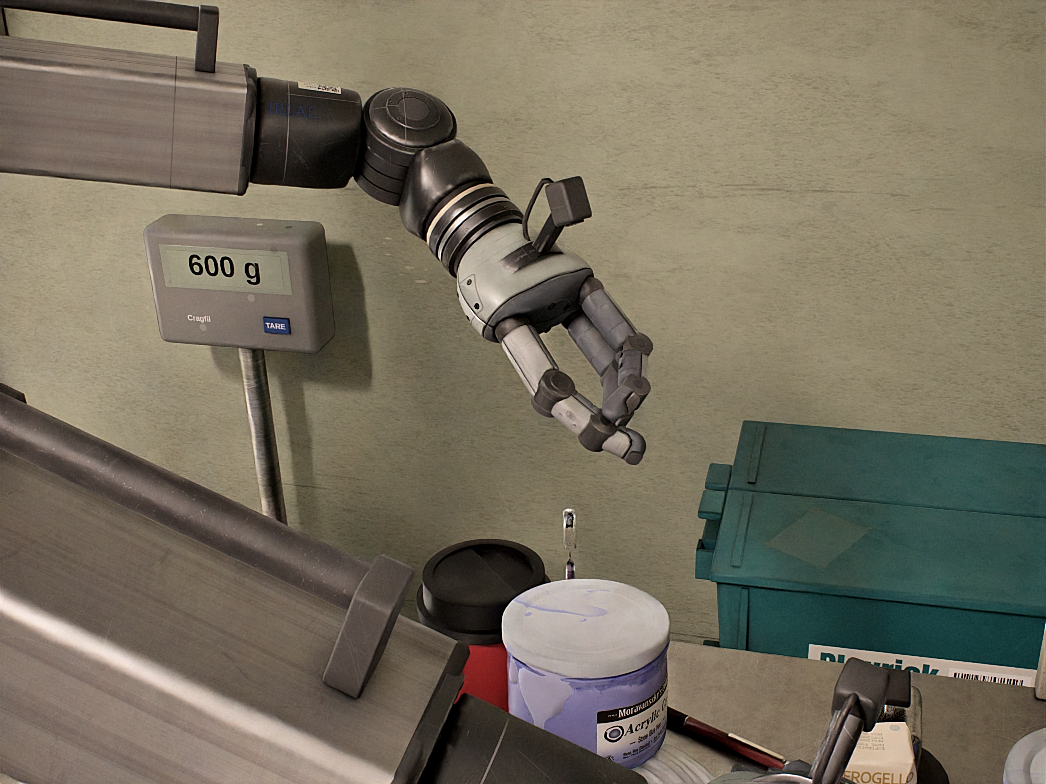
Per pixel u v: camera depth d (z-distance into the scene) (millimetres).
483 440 1688
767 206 1451
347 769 351
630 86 1432
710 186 1459
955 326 1455
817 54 1364
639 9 1392
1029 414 1478
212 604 381
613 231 1513
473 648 779
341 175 828
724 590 1160
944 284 1437
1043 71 1312
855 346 1497
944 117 1358
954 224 1405
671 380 1579
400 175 820
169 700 353
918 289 1448
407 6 1458
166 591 378
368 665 362
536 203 1523
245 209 1629
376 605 353
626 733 717
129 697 357
